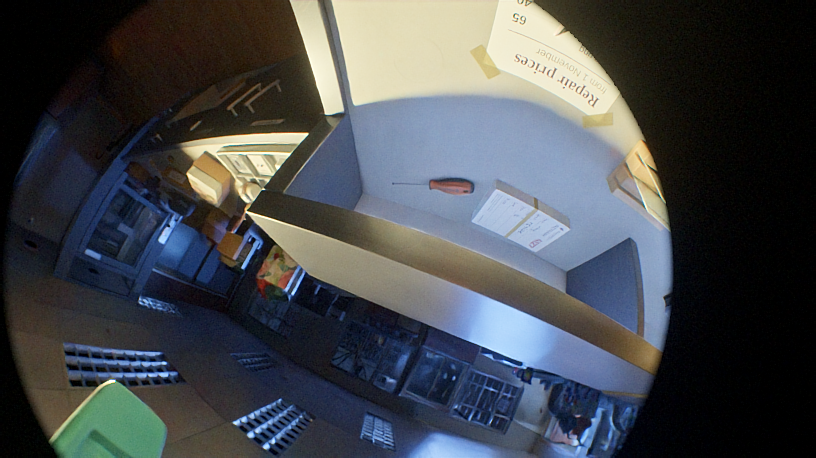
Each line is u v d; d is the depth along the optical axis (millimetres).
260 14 488
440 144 236
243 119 410
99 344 1038
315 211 193
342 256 211
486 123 169
